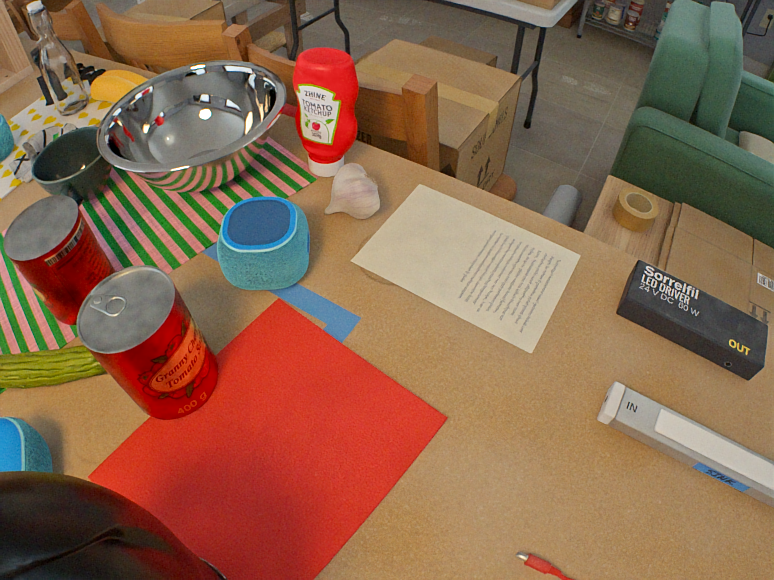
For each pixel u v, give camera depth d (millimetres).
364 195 534
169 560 209
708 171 1126
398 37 2675
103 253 492
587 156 2003
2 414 422
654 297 464
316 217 580
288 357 463
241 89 643
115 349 345
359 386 444
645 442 401
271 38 2408
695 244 1090
